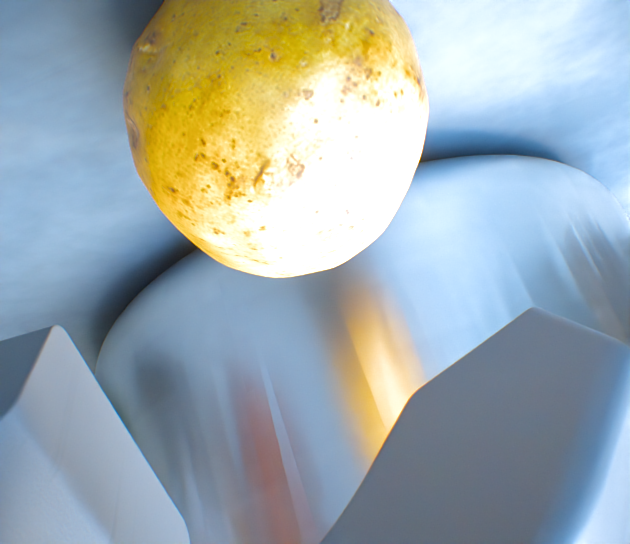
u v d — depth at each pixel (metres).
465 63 0.344
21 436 0.164
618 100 0.408
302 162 0.226
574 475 0.121
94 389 0.194
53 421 0.174
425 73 0.342
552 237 0.376
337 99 0.225
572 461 0.123
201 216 0.238
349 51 0.226
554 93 0.385
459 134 0.391
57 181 0.330
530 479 0.121
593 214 0.398
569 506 0.118
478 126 0.390
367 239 0.268
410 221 0.365
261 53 0.221
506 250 0.366
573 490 0.120
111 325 0.454
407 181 0.250
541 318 0.148
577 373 0.136
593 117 0.415
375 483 0.125
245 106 0.222
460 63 0.343
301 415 0.346
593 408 0.130
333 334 0.352
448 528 0.117
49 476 0.169
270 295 0.363
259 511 0.343
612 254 0.390
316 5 0.227
